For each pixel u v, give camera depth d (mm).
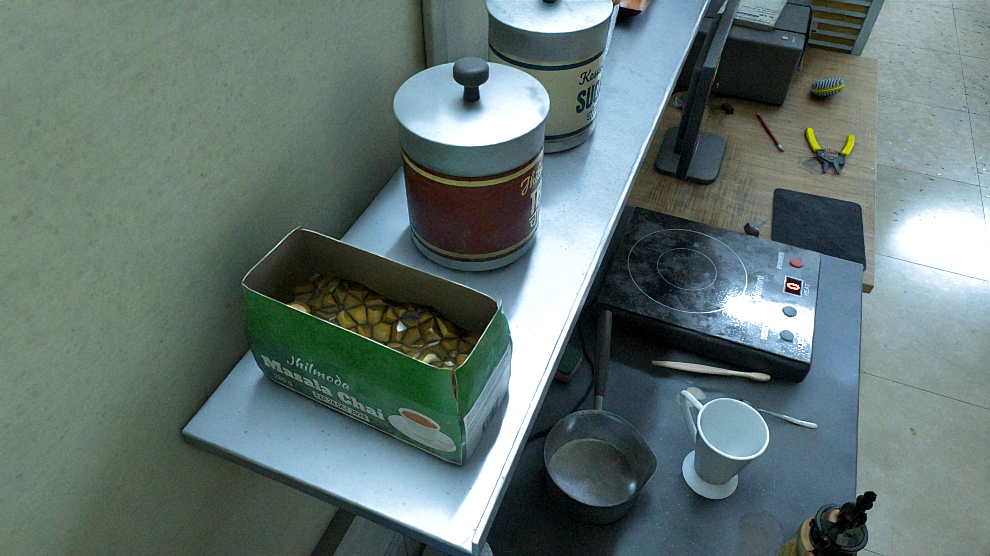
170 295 340
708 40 1430
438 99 413
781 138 1705
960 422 2002
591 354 1127
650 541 909
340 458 364
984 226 2609
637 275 1169
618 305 1120
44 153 255
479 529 322
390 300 395
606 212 506
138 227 308
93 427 316
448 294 362
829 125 1746
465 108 405
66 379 294
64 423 300
